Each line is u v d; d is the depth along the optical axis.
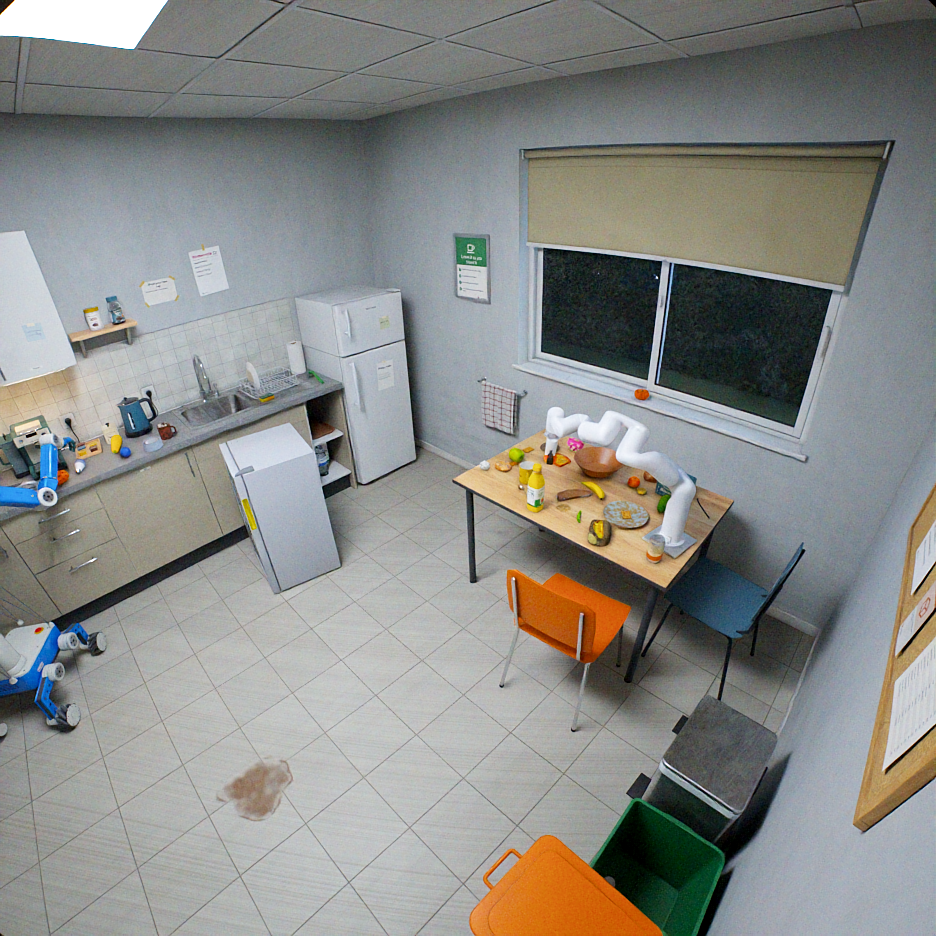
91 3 1.016
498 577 2.960
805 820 0.895
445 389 3.848
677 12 1.316
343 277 3.688
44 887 1.474
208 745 1.993
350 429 3.609
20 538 2.181
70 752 1.913
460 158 2.801
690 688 2.214
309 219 3.295
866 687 0.983
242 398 3.177
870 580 1.593
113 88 1.779
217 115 2.513
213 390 3.262
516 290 2.959
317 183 3.222
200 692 2.238
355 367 3.364
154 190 2.510
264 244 3.135
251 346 3.352
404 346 3.609
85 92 1.788
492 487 2.466
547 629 1.901
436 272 3.380
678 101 1.848
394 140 3.104
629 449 1.810
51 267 2.289
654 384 2.679
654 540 1.898
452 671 2.382
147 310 2.747
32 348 2.134
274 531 2.662
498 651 2.482
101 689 2.213
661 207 2.163
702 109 1.800
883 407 1.788
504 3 1.275
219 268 2.976
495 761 1.962
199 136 2.560
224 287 3.046
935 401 1.640
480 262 3.054
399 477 3.976
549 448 2.249
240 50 1.524
